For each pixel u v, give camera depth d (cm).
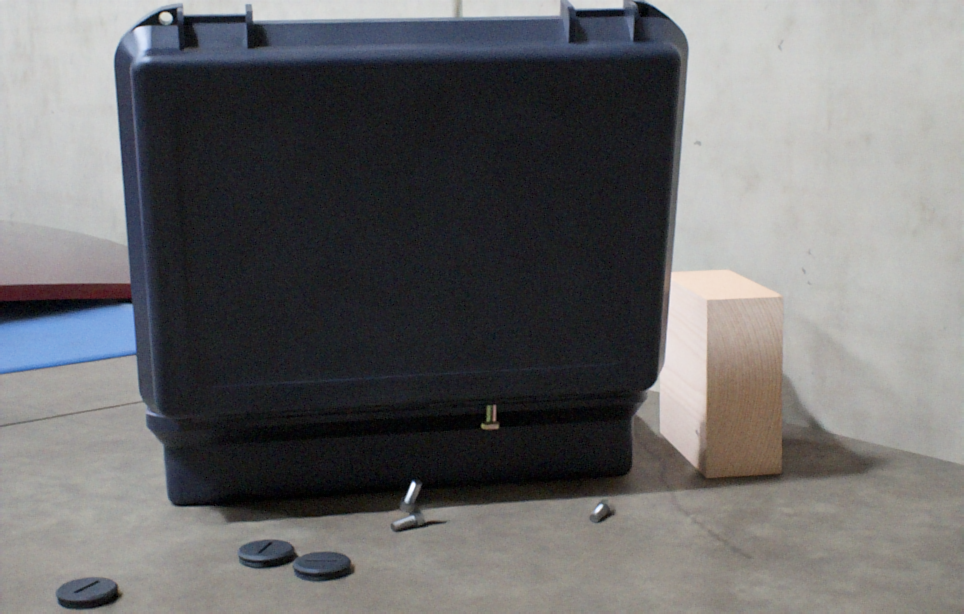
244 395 106.3
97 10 250.7
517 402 115.1
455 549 103.5
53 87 270.1
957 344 121.1
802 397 135.0
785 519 108.6
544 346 109.0
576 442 118.9
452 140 101.6
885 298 126.4
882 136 124.8
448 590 95.5
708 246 142.4
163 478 122.6
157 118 97.4
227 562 101.7
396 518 110.7
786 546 102.7
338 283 104.3
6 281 197.3
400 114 100.2
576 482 119.0
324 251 103.2
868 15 124.6
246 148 99.3
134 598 95.2
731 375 118.4
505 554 102.2
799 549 102.0
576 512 111.3
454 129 101.3
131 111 98.9
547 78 100.9
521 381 109.7
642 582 96.3
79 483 121.6
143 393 108.1
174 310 102.9
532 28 102.1
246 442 114.2
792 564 99.1
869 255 127.2
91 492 119.0
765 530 106.2
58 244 230.7
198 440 113.2
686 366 124.1
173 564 101.5
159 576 99.2
